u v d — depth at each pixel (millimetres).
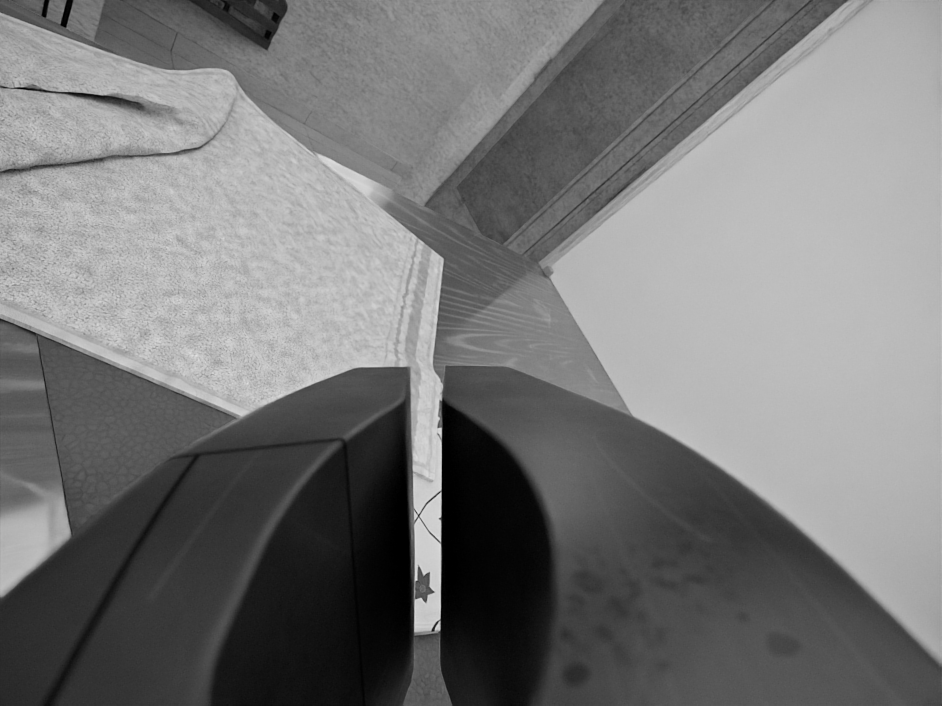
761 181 759
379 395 67
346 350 369
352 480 53
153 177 330
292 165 481
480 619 65
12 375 206
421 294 524
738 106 777
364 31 1963
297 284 374
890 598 617
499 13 2132
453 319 556
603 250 935
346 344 374
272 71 1954
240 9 1635
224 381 275
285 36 1858
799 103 733
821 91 715
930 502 600
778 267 733
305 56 1955
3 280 220
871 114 672
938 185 620
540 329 769
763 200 755
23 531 180
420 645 273
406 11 1961
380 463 60
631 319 885
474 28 2147
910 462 615
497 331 632
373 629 67
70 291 239
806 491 686
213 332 289
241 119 460
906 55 652
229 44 1803
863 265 664
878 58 672
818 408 685
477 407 61
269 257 369
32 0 737
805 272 709
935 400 605
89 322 237
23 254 233
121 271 267
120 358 238
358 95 2204
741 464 744
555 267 1007
